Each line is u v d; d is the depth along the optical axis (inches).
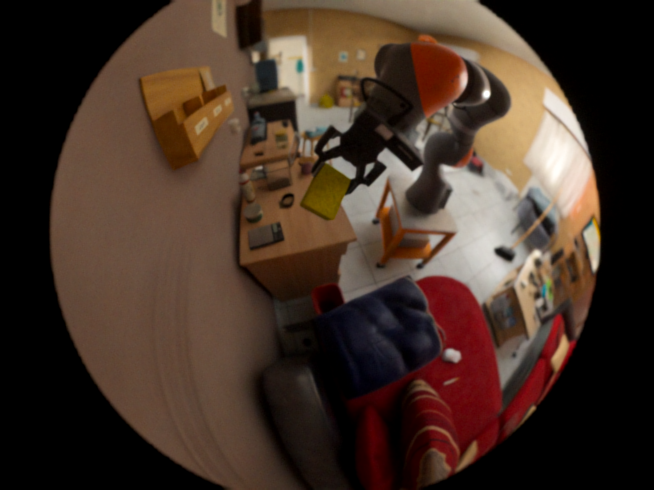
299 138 23.33
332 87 139.05
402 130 9.16
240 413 8.05
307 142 94.50
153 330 5.14
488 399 9.17
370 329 17.70
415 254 41.26
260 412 10.97
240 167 34.16
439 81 5.56
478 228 57.17
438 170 27.14
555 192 31.76
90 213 2.09
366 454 4.71
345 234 23.74
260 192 29.02
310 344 34.46
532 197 40.70
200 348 8.85
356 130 9.89
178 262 10.01
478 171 86.08
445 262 48.48
